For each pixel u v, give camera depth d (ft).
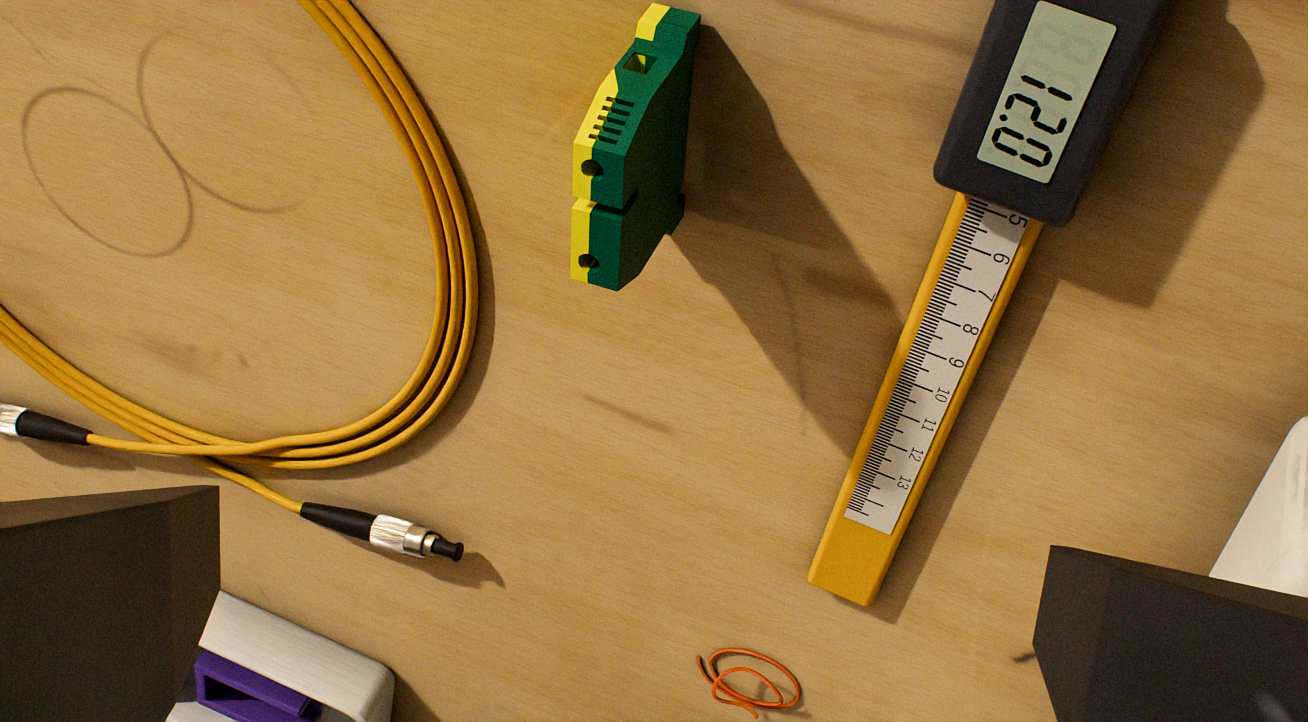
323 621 1.618
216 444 1.467
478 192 1.149
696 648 1.406
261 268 1.296
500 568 1.441
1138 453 1.074
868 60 0.957
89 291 1.405
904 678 1.323
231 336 1.369
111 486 1.604
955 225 0.991
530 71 1.060
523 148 1.106
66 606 0.335
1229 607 0.339
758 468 1.226
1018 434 1.103
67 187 1.323
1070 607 0.423
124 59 1.199
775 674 1.387
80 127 1.268
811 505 1.230
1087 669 0.405
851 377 1.128
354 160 1.176
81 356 1.475
